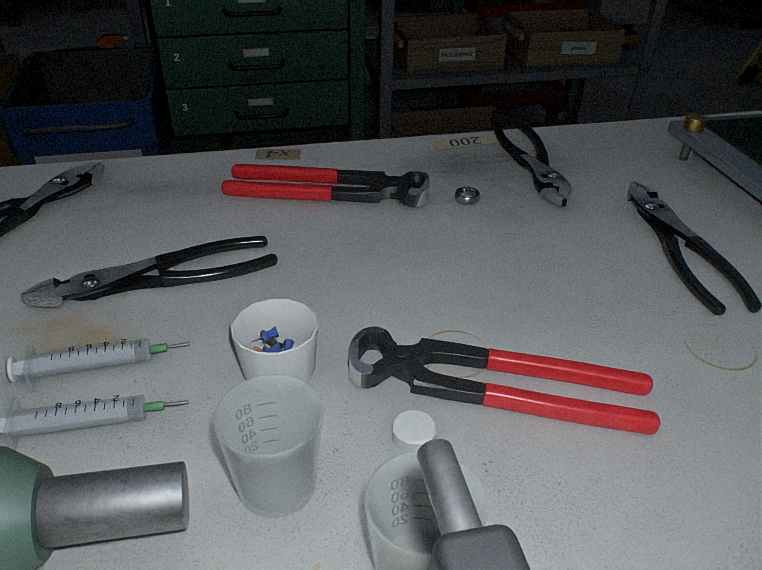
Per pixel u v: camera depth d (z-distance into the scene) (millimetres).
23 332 506
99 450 418
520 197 684
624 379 457
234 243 591
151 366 479
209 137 2237
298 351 439
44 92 1955
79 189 670
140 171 717
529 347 501
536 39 1965
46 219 636
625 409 432
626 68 2036
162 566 357
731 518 386
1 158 1715
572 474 409
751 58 3154
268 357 435
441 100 2461
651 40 1994
